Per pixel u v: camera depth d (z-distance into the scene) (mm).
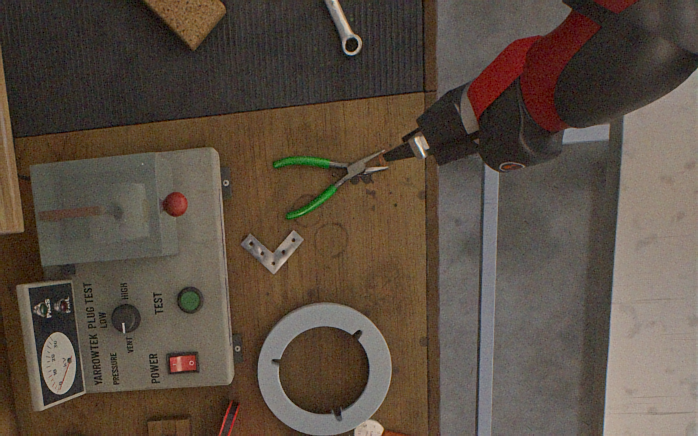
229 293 1048
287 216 1001
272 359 1062
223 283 979
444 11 1718
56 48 1001
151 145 1014
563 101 658
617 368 983
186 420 1070
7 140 650
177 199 862
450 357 1901
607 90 629
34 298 923
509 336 1870
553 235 1800
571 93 648
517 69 686
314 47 959
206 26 943
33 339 923
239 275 1040
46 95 1017
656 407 988
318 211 1006
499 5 1700
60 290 975
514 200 1793
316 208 1005
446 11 1717
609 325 973
